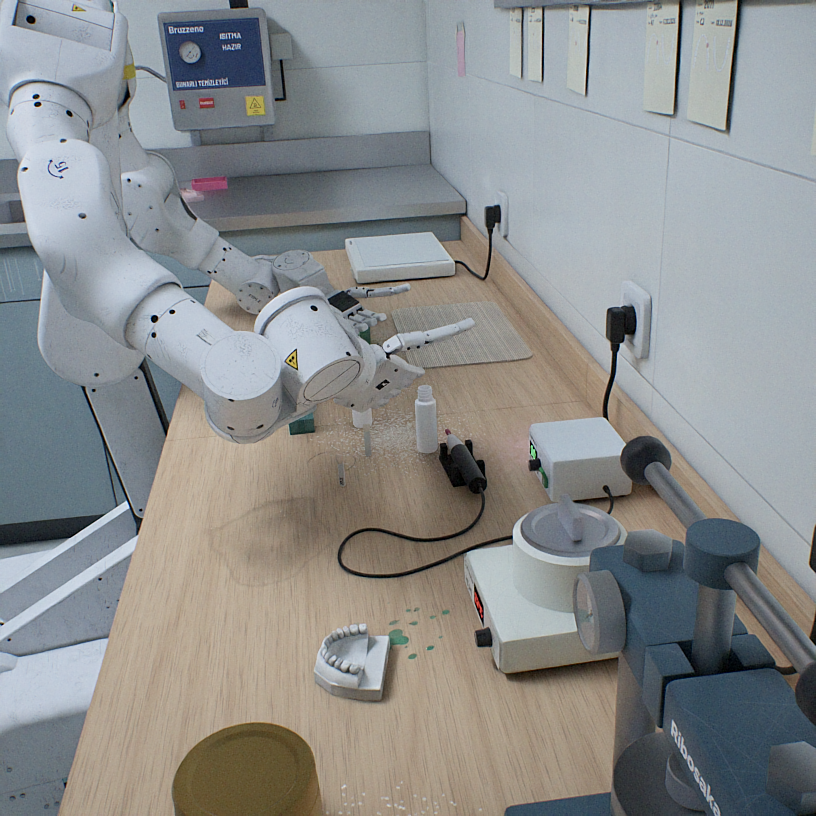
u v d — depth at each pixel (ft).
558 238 4.822
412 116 9.107
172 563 3.234
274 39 8.584
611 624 1.608
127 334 2.925
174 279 2.967
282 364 2.937
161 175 5.351
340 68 8.840
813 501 2.514
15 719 4.547
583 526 2.709
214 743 2.071
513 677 2.597
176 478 3.837
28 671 4.850
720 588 1.381
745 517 2.940
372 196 7.766
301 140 9.010
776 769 1.213
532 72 4.971
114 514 5.422
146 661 2.743
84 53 3.327
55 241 2.861
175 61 7.871
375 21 8.709
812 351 2.446
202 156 8.954
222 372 2.789
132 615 2.960
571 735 2.380
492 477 3.707
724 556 1.357
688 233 3.170
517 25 5.202
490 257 6.190
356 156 9.139
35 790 4.712
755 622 2.770
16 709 4.583
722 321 2.971
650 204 3.493
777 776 1.206
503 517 3.412
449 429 4.151
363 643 2.675
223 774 1.994
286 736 2.077
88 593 4.963
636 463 1.678
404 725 2.443
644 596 1.649
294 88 8.862
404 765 2.314
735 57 2.715
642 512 3.396
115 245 2.927
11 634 4.917
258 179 8.890
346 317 5.382
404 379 3.475
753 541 1.385
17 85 3.230
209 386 2.762
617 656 2.615
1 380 7.597
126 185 5.197
